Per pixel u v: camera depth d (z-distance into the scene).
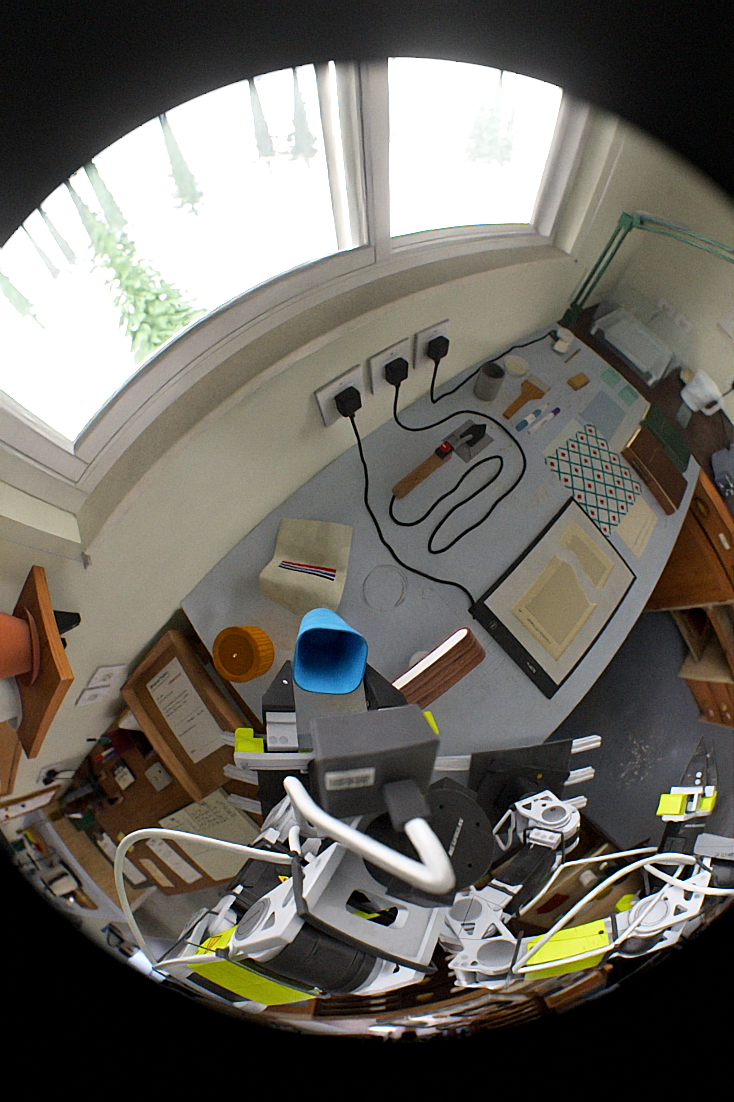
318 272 0.248
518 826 0.307
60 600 0.226
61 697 0.145
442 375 0.565
